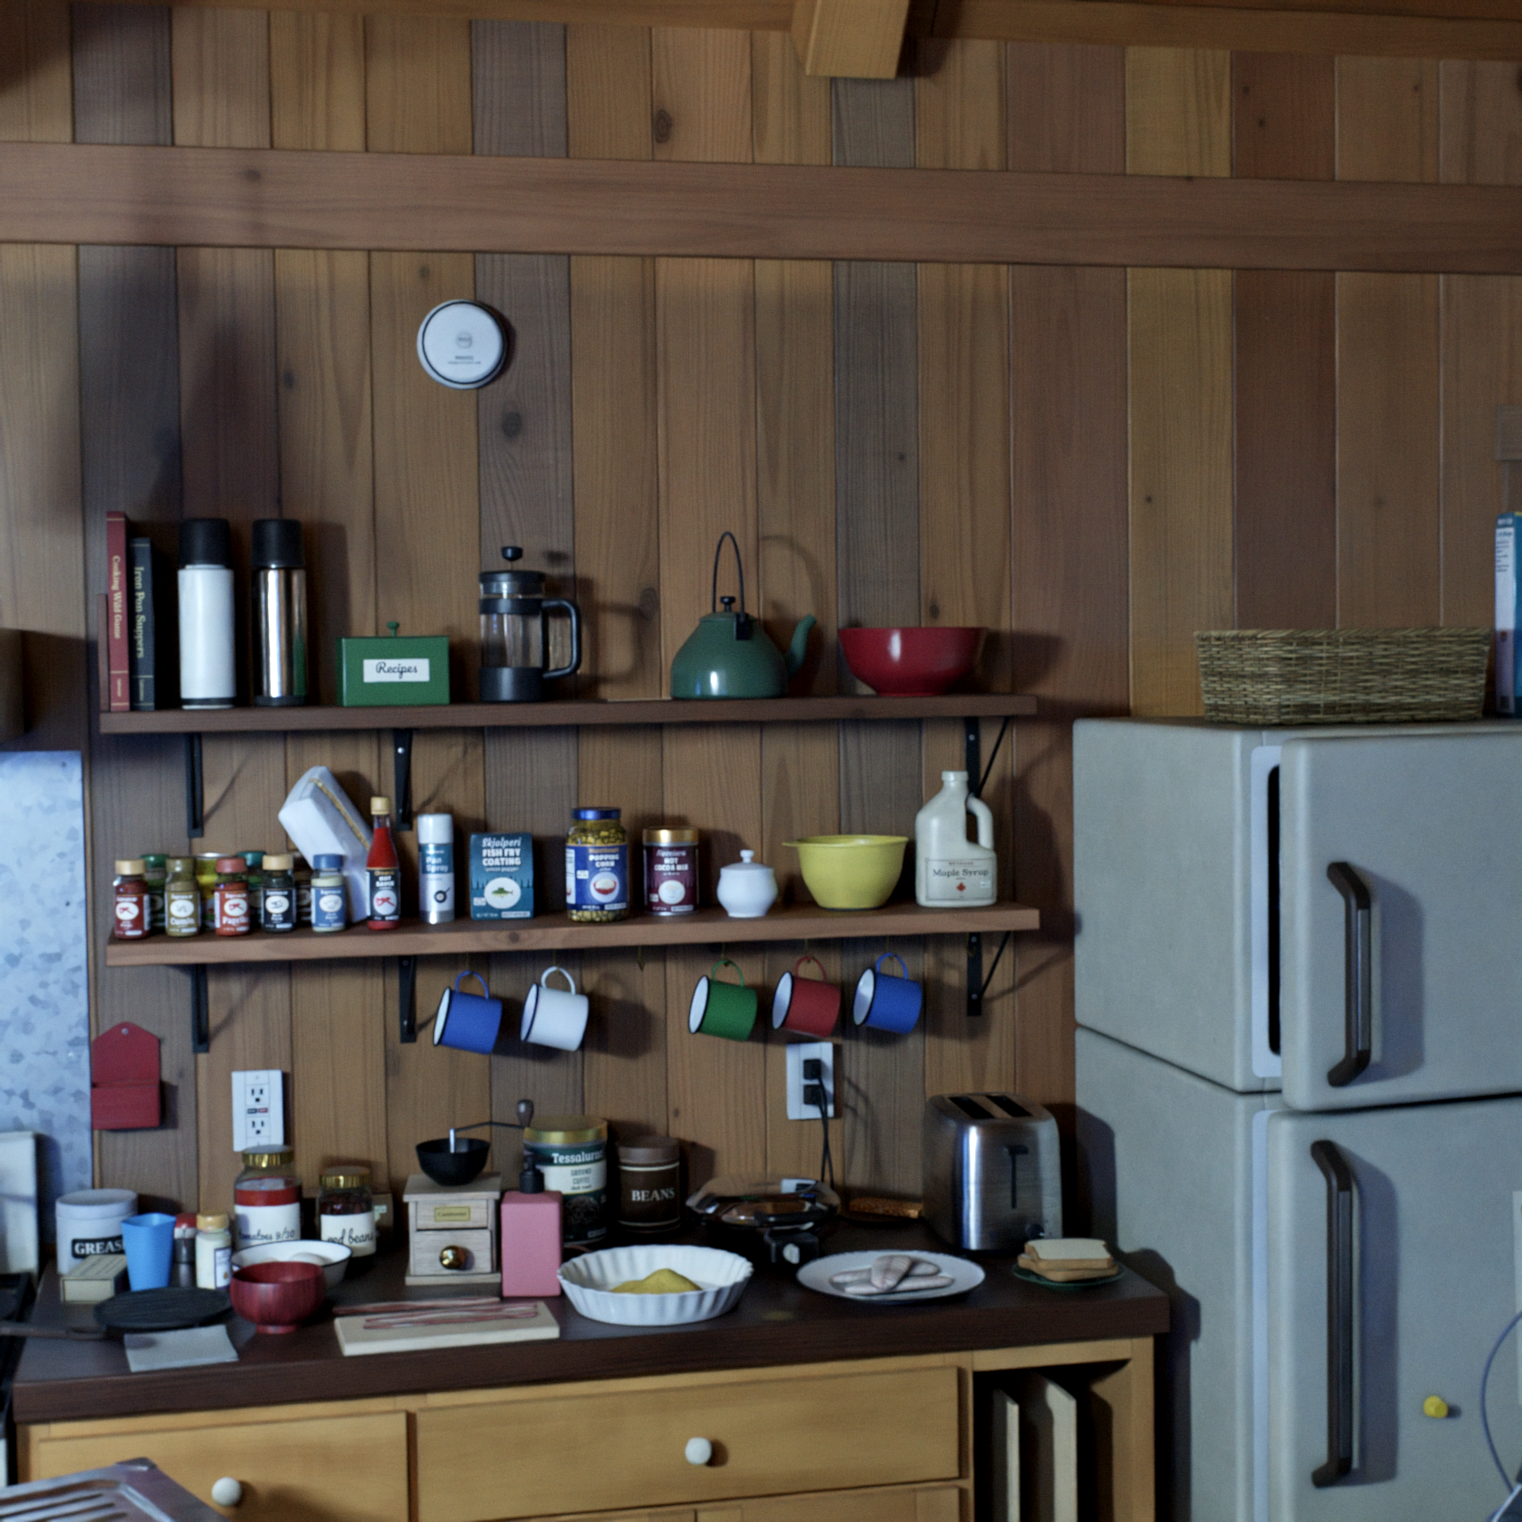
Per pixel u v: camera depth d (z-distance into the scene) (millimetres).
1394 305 3923
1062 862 3840
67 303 3480
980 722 3801
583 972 3683
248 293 3533
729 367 3692
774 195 3669
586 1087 3690
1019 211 3754
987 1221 3406
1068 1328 3187
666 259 3664
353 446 3575
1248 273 3866
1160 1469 3443
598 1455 3065
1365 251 3880
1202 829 3243
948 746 3791
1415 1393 3096
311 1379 2976
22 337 3468
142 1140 3551
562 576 3650
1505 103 3949
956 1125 3434
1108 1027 3604
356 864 3462
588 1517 3083
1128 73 3809
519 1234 3247
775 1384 3111
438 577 3610
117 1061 3534
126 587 3297
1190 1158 3310
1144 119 3817
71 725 3505
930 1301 3203
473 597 3622
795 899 3749
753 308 3696
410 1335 3020
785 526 3720
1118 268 3819
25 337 3469
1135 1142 3508
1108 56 3801
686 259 3670
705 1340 3082
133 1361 2963
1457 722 3317
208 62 3508
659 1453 3082
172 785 3539
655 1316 3095
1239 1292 3168
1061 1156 3861
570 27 3618
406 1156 3636
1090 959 3672
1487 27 3896
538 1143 3535
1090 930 3669
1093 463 3824
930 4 3699
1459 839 3052
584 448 3649
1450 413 3951
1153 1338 3457
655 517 3676
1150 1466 3248
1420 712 3325
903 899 3746
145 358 3506
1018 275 3784
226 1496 2935
